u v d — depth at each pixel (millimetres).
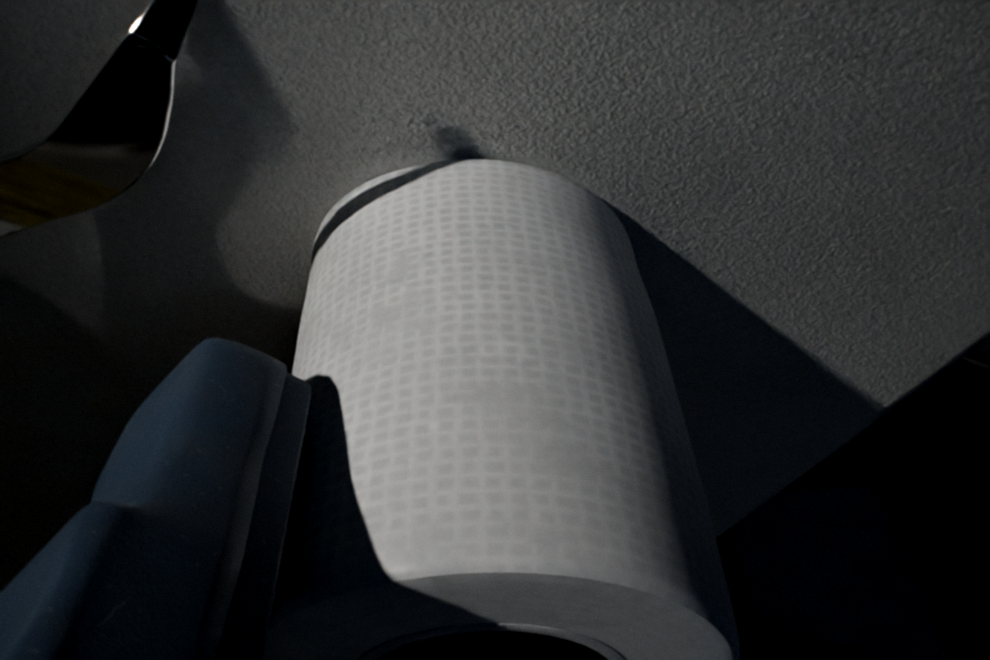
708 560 92
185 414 85
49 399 171
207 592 65
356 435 95
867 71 128
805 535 685
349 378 104
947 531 760
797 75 128
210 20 122
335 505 89
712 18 122
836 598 642
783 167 139
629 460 94
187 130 133
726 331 161
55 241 146
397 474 89
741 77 128
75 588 60
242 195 141
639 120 133
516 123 133
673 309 158
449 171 132
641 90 130
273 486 82
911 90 130
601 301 115
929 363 167
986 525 755
